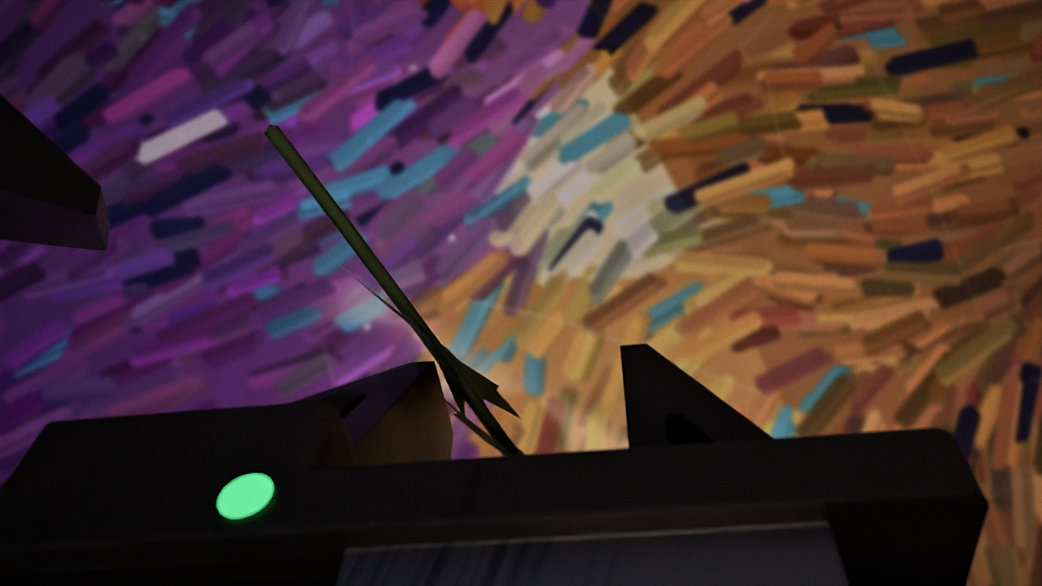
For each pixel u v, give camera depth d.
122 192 0.381
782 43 0.398
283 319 0.376
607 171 0.388
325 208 0.148
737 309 0.382
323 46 0.391
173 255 0.378
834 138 0.393
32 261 0.376
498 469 0.072
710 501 0.067
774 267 0.385
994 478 0.377
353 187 0.384
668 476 0.069
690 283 0.383
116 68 0.387
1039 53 0.401
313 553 0.072
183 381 0.371
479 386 0.141
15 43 0.387
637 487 0.069
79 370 0.371
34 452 0.082
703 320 0.381
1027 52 0.401
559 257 0.383
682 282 0.383
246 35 0.391
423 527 0.069
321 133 0.386
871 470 0.067
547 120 0.390
